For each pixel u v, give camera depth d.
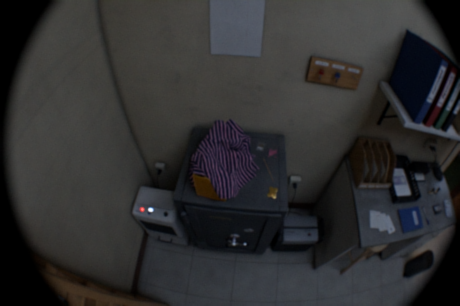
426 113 0.632
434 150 1.026
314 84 0.942
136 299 0.801
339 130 1.127
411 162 1.220
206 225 1.103
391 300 1.103
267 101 1.046
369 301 1.161
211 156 0.864
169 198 1.302
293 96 1.007
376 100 0.942
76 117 0.737
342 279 1.355
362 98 0.951
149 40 0.839
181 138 1.297
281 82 0.959
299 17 0.719
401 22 0.602
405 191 1.052
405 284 1.172
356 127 1.094
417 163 1.099
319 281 1.368
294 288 1.346
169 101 1.096
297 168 1.406
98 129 0.923
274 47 0.835
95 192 0.912
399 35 0.653
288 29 0.766
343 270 1.362
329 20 0.703
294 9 0.697
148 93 1.064
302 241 1.306
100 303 0.581
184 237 1.459
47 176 0.562
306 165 1.375
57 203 0.612
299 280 1.389
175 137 1.296
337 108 1.022
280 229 1.313
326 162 1.336
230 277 1.417
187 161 1.057
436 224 0.859
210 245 1.397
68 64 0.615
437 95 0.544
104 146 0.991
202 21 0.773
